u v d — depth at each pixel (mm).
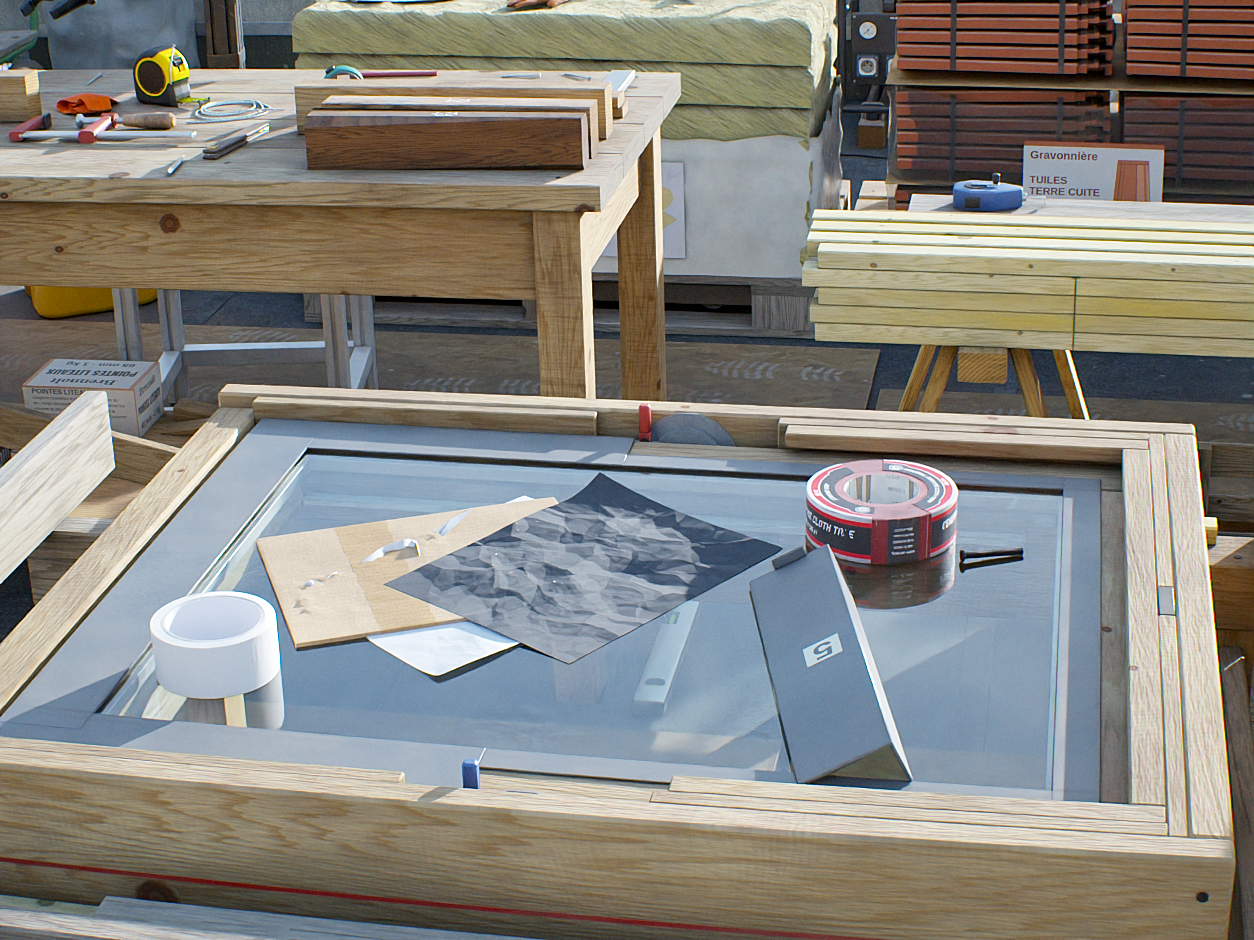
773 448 2263
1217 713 1671
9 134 3692
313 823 1627
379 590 1964
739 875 1570
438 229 3426
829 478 2060
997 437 2182
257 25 7532
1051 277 3242
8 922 1543
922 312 3300
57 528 2382
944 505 1998
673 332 5242
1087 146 4884
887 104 6866
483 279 3442
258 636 1801
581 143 3367
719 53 5001
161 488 2176
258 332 5337
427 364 5095
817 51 5131
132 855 1672
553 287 3399
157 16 7221
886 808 1573
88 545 2372
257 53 7574
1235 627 2218
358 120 3418
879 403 4780
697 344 5150
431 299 5539
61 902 1693
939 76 4975
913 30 4902
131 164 3531
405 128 3404
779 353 5078
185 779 1641
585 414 2277
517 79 3945
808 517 2035
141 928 1534
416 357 5139
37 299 5515
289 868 1646
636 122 3641
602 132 3545
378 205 3392
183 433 4181
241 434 2315
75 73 4148
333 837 1628
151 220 3518
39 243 3572
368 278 3479
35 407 4187
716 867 1571
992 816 1557
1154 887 1508
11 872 1703
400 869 1626
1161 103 4840
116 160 3558
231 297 5614
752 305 5178
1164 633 1795
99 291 5511
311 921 1611
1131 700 1699
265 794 1626
